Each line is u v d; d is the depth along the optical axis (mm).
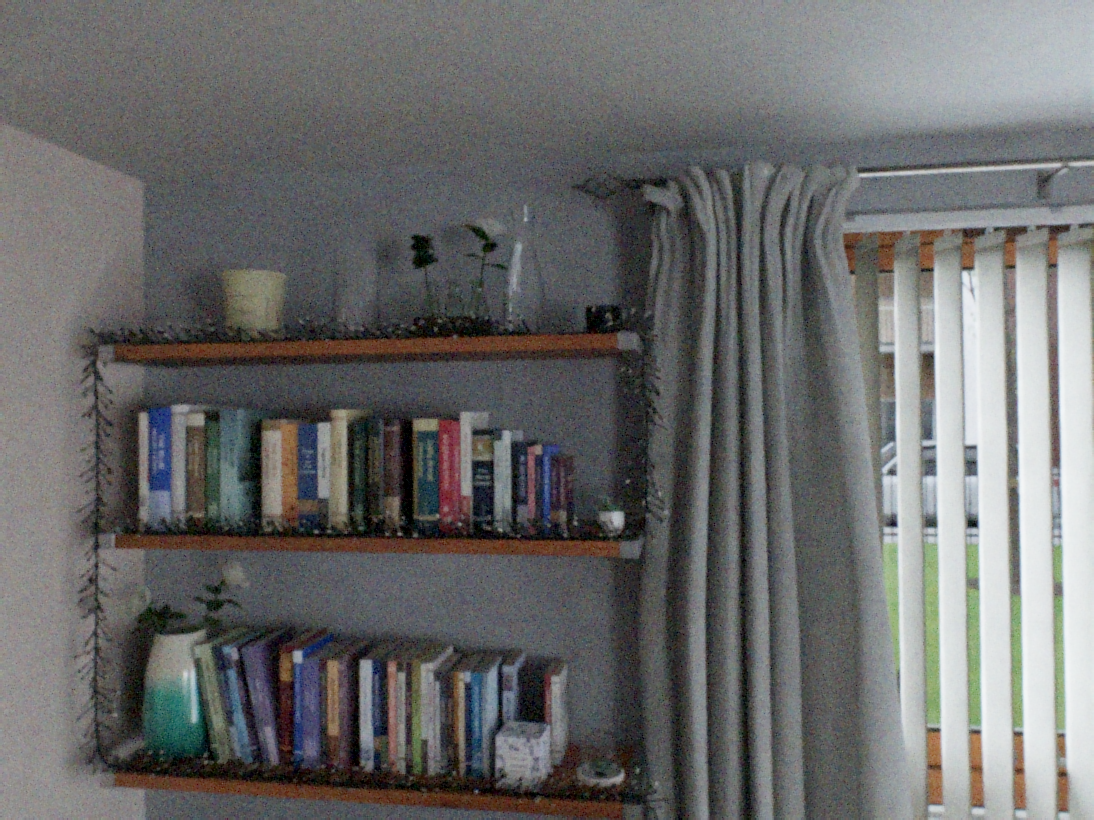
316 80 1439
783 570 1675
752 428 1665
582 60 1369
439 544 1628
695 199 1681
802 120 1659
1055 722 1731
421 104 1554
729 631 1675
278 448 1756
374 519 1663
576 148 1818
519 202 1897
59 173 1771
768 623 1679
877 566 1619
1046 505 1751
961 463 1773
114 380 1932
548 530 1669
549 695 1754
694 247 1720
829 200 1648
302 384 1971
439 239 1925
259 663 1776
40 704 1702
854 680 1669
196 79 1430
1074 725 1782
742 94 1521
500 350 1615
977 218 1783
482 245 1808
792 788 1679
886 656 1613
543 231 1887
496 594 1893
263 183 1994
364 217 1953
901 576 1850
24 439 1670
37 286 1708
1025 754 1813
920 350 1780
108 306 1915
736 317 1693
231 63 1367
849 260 1940
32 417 1691
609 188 1866
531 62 1375
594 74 1425
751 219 1672
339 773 1716
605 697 1851
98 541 1743
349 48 1316
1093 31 1283
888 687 1612
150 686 1784
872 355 1817
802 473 1721
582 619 1862
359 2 1171
